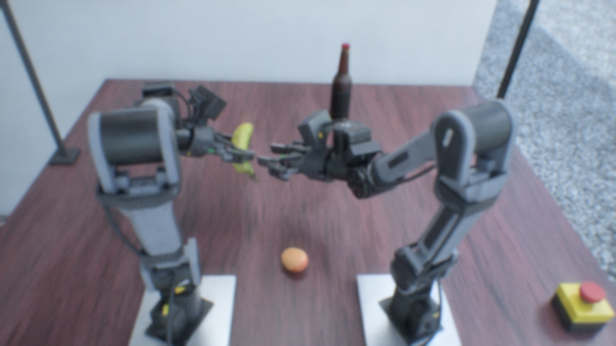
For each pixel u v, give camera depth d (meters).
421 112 1.397
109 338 0.757
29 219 0.965
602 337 0.800
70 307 0.801
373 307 0.809
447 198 0.558
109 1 1.383
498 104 0.528
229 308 0.795
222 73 1.549
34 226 0.950
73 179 1.074
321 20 1.439
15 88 1.565
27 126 1.666
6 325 0.768
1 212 1.945
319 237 0.961
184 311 0.730
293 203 1.042
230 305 0.800
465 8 1.426
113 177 0.502
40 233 0.935
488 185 0.535
